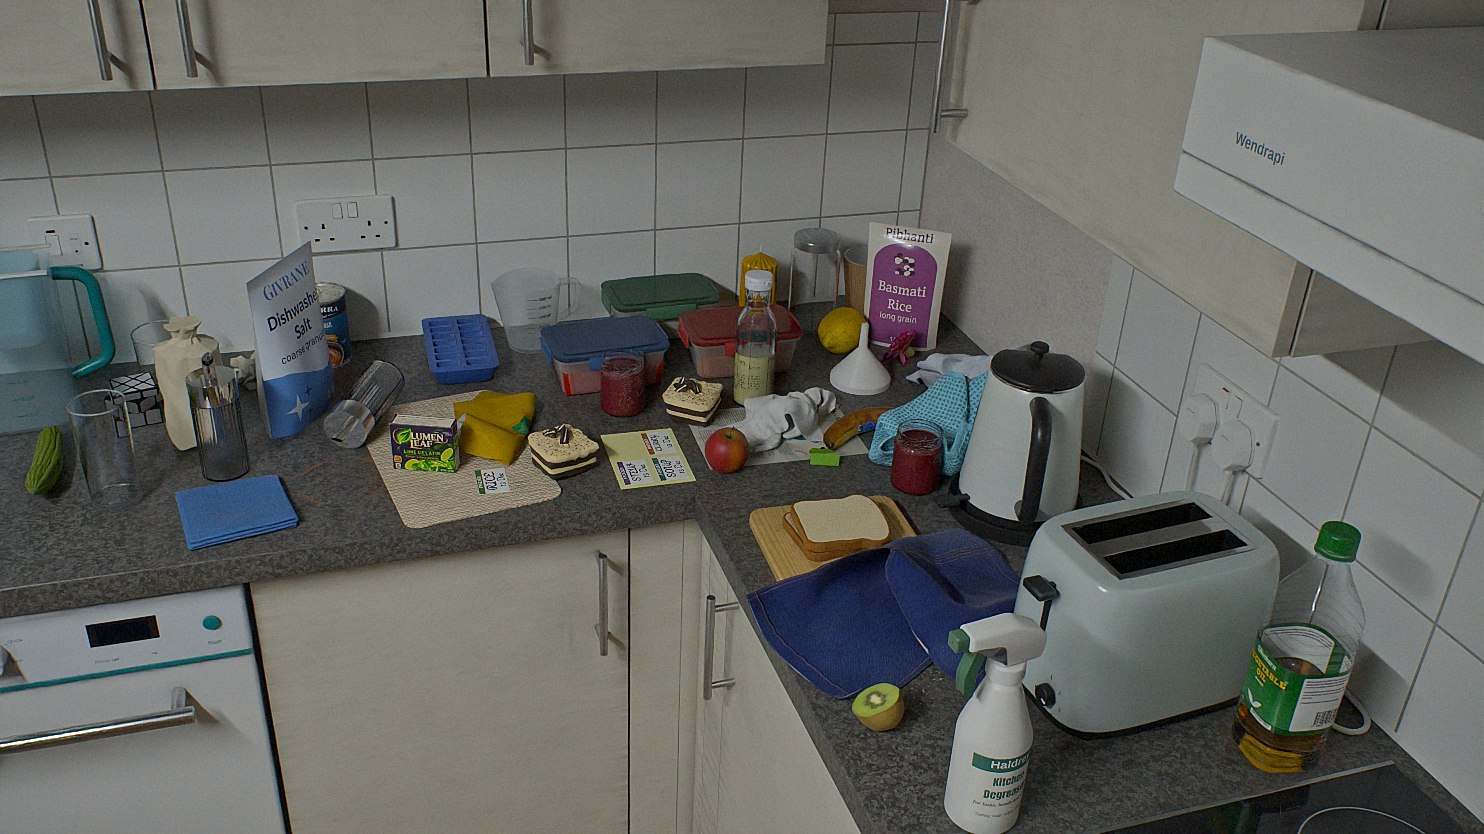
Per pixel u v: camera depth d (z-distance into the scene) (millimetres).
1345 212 782
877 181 2312
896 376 2112
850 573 1555
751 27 1781
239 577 1620
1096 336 1882
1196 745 1383
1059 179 1317
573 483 1787
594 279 2232
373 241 2072
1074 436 1666
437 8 1643
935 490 1810
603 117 2103
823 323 2151
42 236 1915
